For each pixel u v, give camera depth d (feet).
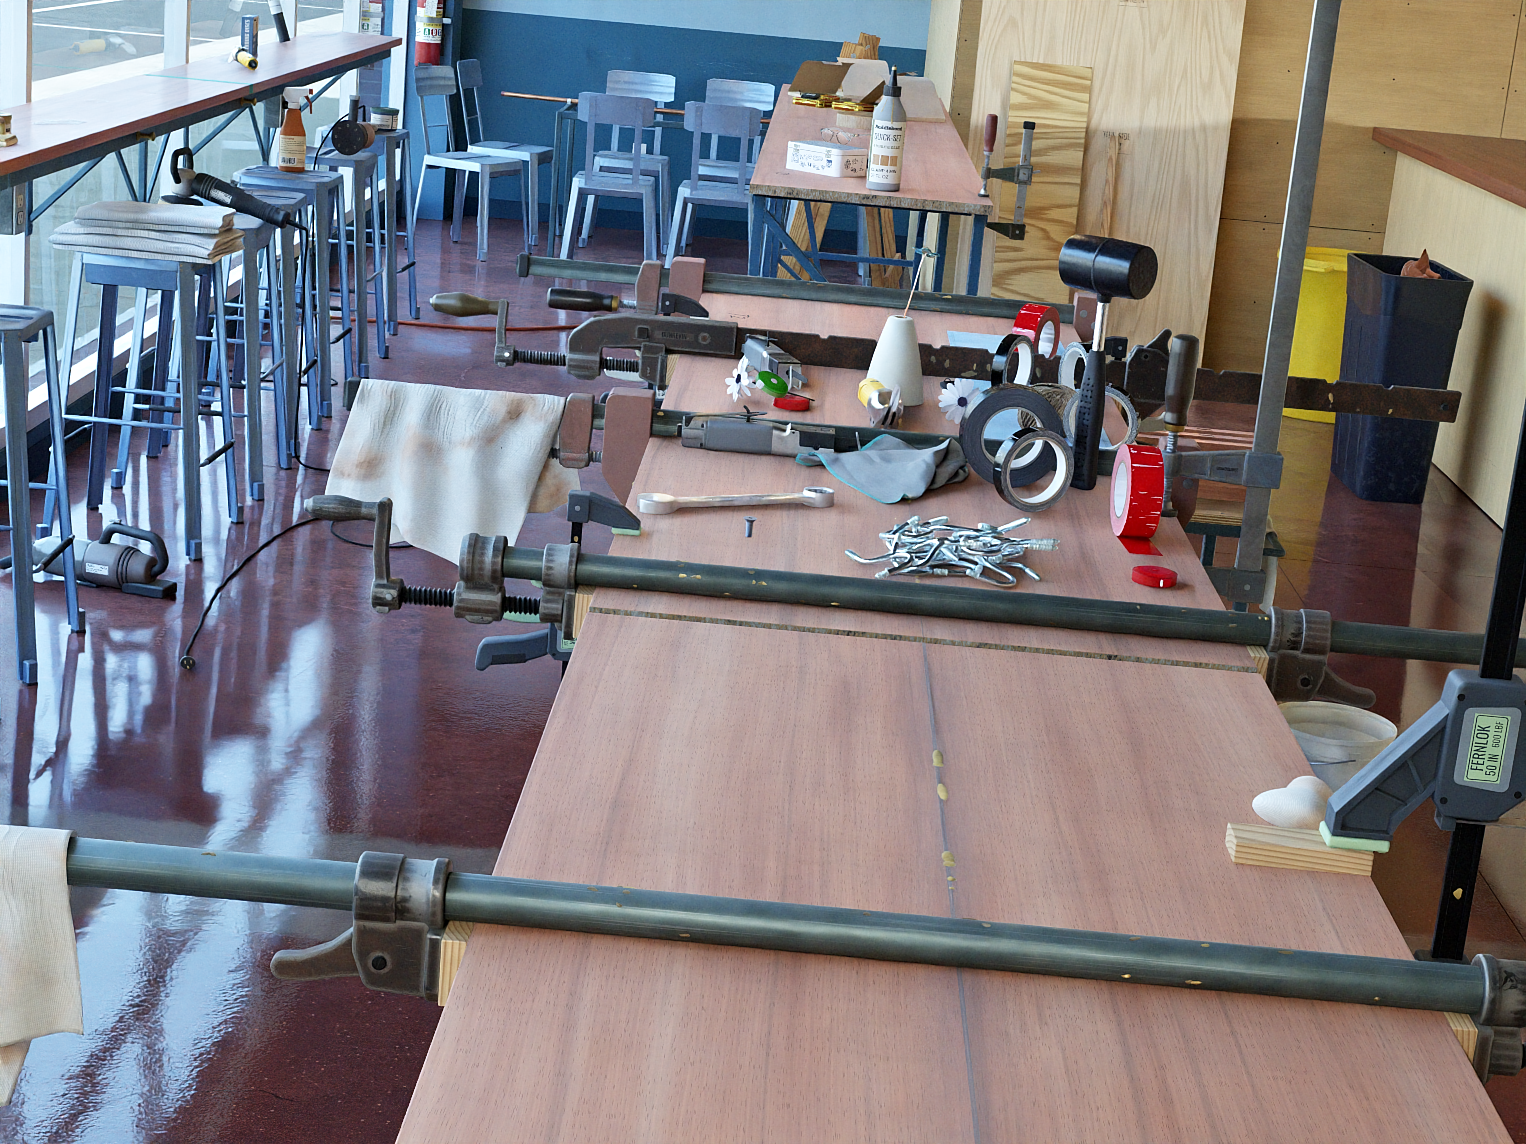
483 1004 5.344
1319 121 9.941
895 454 10.712
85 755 16.474
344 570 21.274
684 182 38.345
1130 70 32.583
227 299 30.662
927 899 6.125
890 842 6.475
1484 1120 5.223
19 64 22.162
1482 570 24.817
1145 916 6.141
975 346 13.965
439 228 41.754
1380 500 27.475
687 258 15.065
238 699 17.820
